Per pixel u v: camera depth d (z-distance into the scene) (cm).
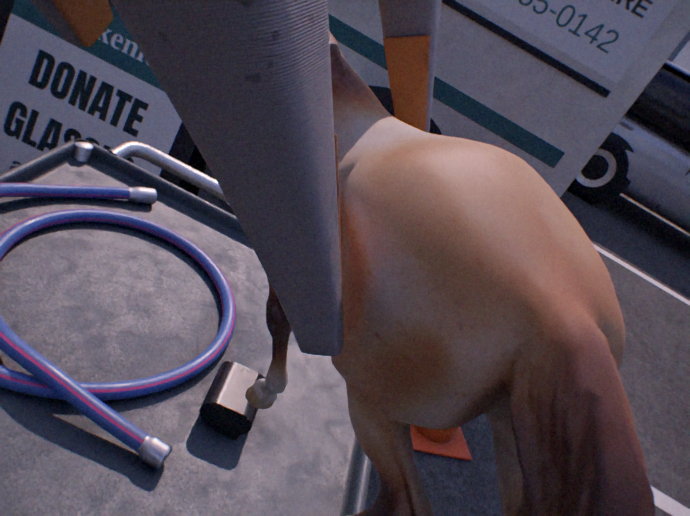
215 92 6.3
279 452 50.9
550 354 8.3
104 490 41.1
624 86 219.8
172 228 70.3
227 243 73.3
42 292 52.9
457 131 244.4
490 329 8.8
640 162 550.7
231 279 67.7
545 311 8.6
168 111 138.6
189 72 6.1
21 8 132.4
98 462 42.5
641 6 207.8
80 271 57.3
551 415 8.2
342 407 59.1
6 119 139.6
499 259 9.1
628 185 562.7
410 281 9.3
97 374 48.6
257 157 6.9
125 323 54.6
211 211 74.9
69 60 135.5
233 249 72.8
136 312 56.4
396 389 10.5
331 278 8.7
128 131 140.1
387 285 9.5
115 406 46.9
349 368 11.5
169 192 74.6
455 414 9.6
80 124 139.8
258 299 67.0
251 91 6.1
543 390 8.3
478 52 229.5
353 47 242.3
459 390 9.1
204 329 58.9
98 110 138.8
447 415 9.7
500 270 9.0
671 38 209.3
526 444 8.3
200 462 46.5
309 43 6.5
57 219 60.1
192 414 49.8
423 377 9.6
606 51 216.7
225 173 7.3
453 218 9.4
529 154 239.8
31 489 38.9
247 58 5.8
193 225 73.0
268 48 5.8
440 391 9.4
